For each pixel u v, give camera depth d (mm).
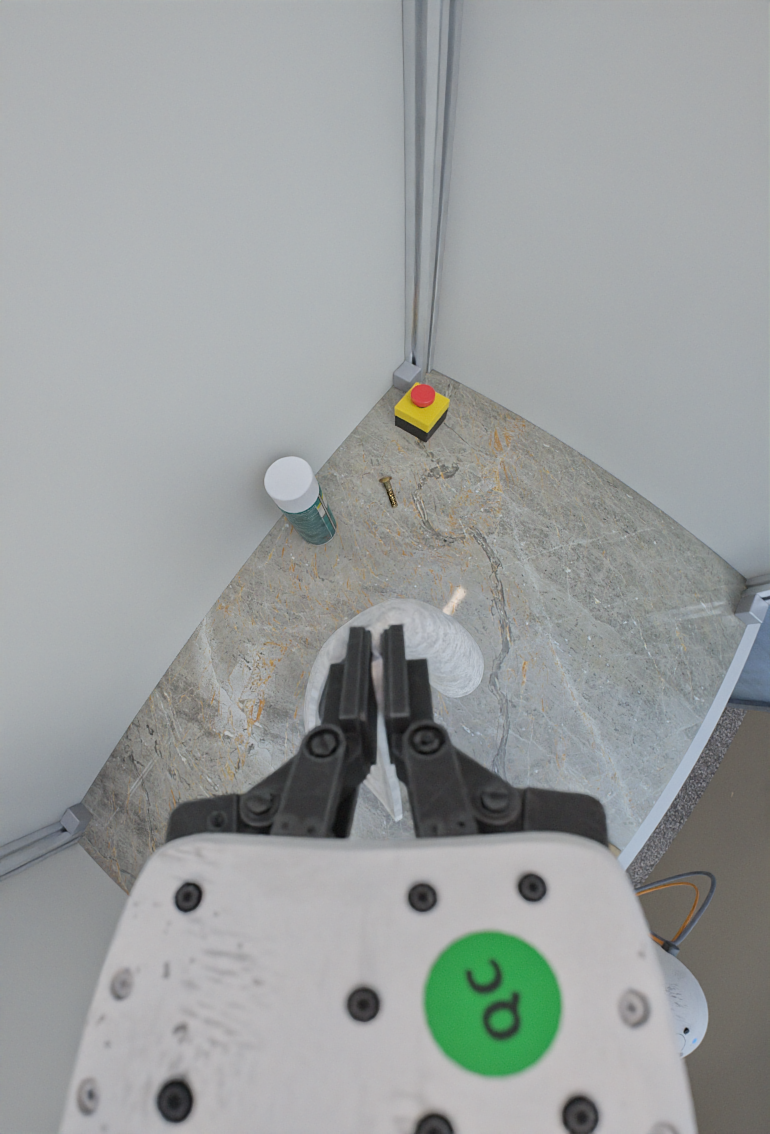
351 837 519
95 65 91
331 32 144
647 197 221
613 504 574
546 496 588
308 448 557
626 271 297
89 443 257
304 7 121
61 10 62
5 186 106
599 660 532
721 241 211
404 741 89
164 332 249
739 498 424
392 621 143
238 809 86
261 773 549
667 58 120
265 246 262
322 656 301
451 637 223
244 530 551
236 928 50
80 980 338
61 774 468
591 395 477
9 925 336
